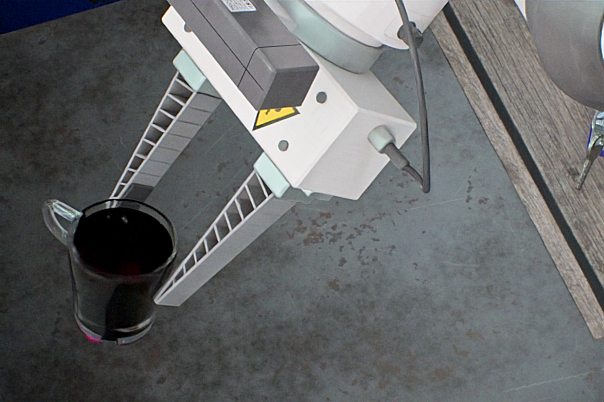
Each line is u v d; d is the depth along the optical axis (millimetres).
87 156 1199
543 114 1215
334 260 1148
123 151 1201
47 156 1199
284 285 1137
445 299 1130
